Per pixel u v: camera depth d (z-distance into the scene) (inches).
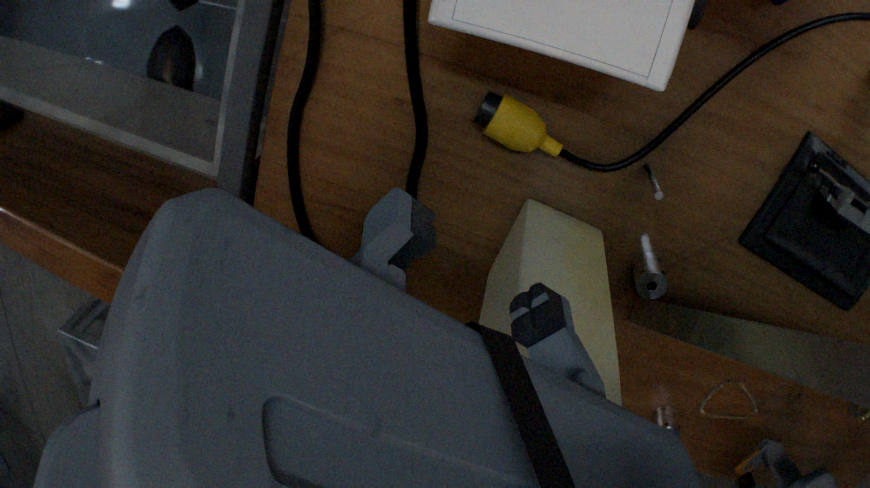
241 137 16.90
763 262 16.53
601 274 14.77
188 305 3.48
